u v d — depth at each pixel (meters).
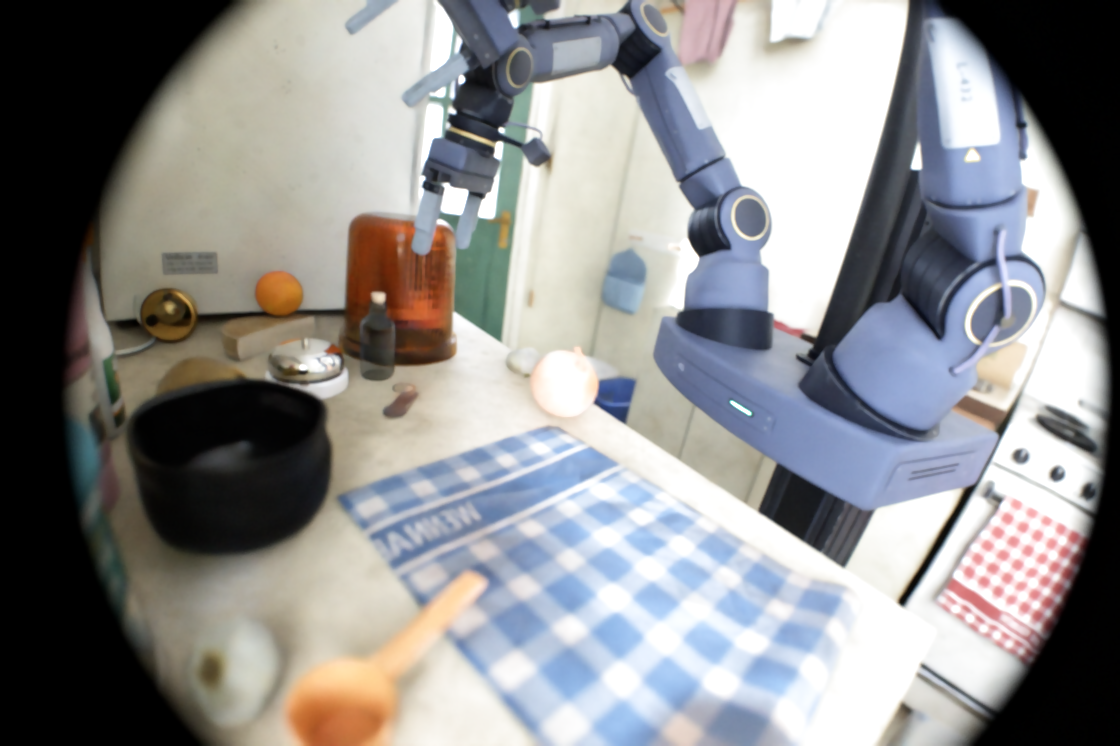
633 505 0.385
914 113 0.522
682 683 0.239
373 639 0.236
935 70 0.291
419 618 0.218
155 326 0.502
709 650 0.262
